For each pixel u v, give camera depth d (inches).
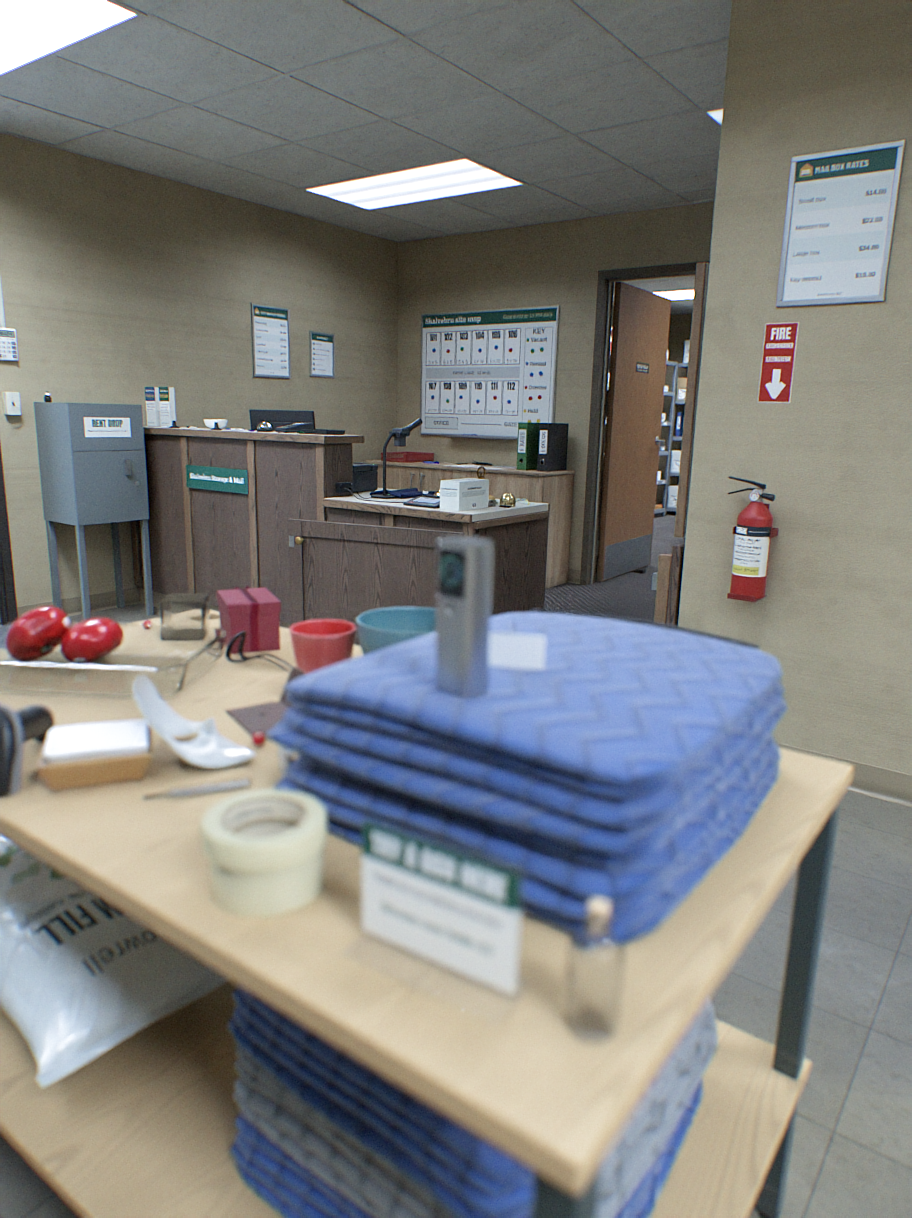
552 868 28.18
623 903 27.97
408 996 25.24
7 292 164.26
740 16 98.77
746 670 38.64
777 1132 42.51
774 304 102.01
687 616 115.58
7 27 114.39
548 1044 23.44
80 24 112.96
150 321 189.88
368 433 253.63
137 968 45.80
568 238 218.65
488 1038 23.61
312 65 124.67
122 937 47.05
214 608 181.82
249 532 169.35
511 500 146.68
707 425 109.40
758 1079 45.91
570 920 28.13
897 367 95.40
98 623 55.24
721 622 112.85
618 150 161.00
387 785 31.39
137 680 42.22
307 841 29.09
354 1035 23.84
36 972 44.49
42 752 38.80
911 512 97.08
